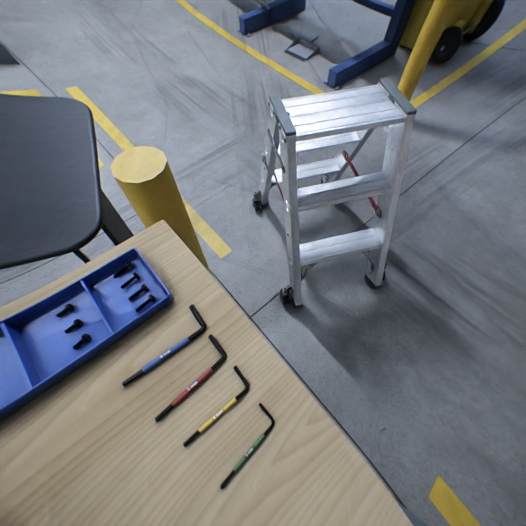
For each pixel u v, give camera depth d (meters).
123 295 0.436
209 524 0.313
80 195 0.734
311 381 1.210
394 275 1.476
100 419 0.357
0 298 1.397
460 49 2.642
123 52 2.599
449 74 2.467
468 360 1.266
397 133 0.977
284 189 1.025
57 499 0.329
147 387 0.374
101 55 2.550
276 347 1.280
